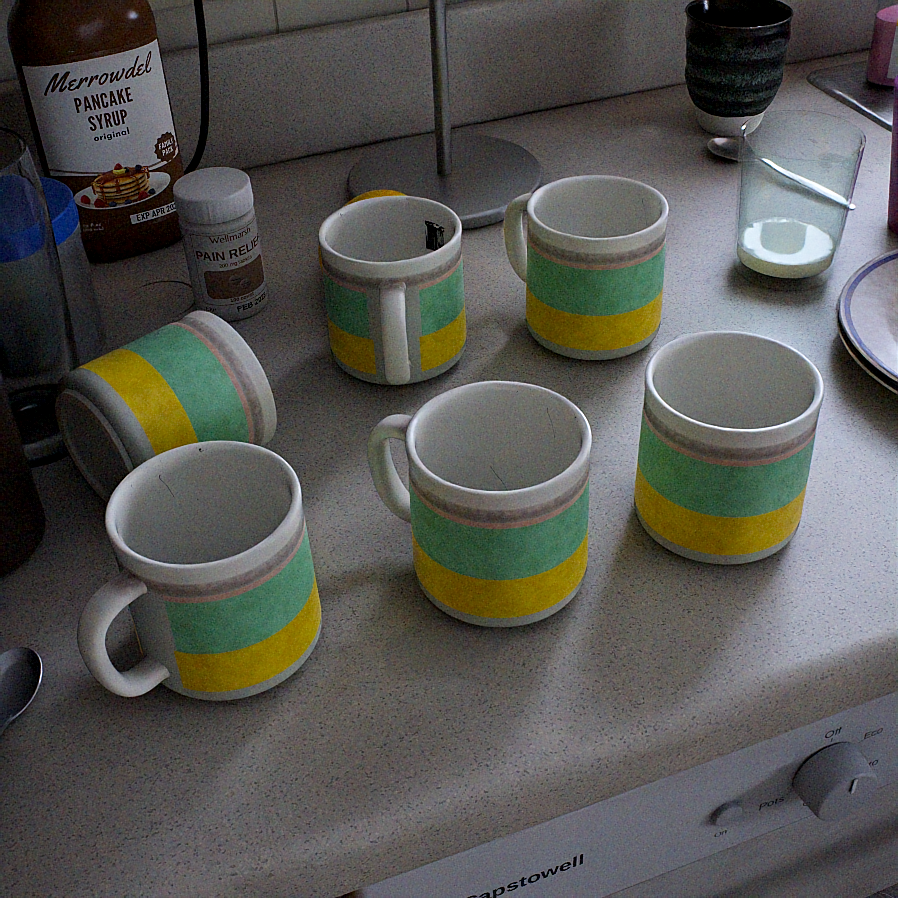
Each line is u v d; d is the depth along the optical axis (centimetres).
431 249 72.2
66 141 77.5
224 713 51.9
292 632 51.4
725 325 74.3
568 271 67.7
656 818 59.1
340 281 66.6
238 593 48.1
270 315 77.4
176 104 89.3
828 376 69.7
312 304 78.2
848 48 108.8
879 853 72.8
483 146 93.4
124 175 80.2
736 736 52.5
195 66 88.1
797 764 61.2
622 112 100.6
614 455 64.8
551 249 67.6
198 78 88.8
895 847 73.2
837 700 53.9
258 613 49.2
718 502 54.6
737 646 53.7
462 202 86.1
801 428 52.8
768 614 55.2
